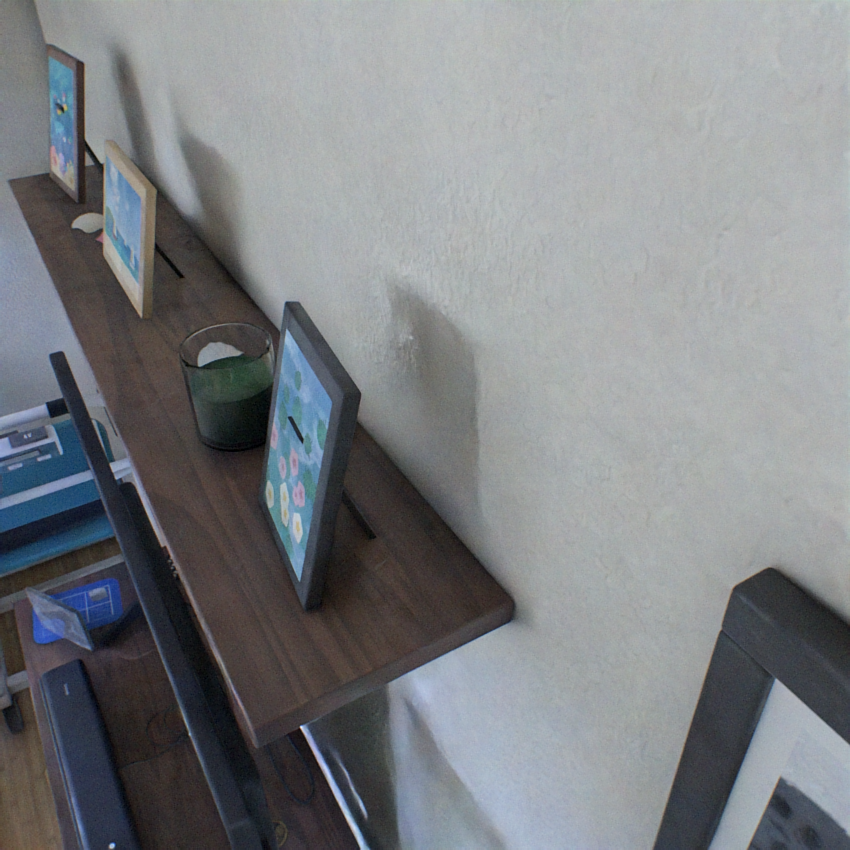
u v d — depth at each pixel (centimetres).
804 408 29.9
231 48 74.0
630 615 44.7
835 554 30.8
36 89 193.5
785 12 25.7
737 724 35.2
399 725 97.1
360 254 62.5
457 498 60.7
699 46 29.0
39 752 206.6
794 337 29.3
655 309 35.3
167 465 69.9
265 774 142.2
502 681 64.1
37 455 166.8
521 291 44.2
